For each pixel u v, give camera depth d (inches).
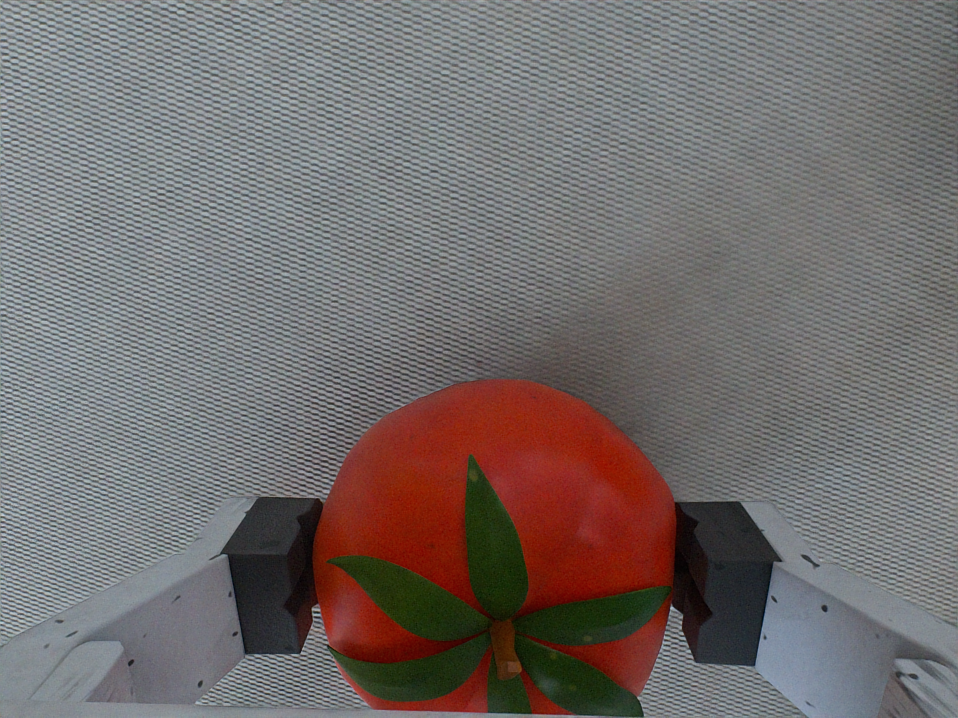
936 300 4.27
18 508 4.89
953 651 2.43
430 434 3.16
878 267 4.25
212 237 4.43
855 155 4.13
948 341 4.31
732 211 4.23
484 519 2.86
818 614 2.88
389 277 4.42
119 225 4.45
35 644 2.57
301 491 4.74
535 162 4.23
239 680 5.06
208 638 3.19
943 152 4.10
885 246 4.22
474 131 4.22
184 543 4.87
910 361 4.35
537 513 2.94
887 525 4.57
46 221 4.47
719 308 4.35
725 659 3.30
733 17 4.01
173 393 4.65
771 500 4.58
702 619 3.26
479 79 4.16
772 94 4.09
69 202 4.44
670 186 4.22
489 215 4.31
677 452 4.55
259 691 5.07
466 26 4.10
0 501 4.88
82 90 4.30
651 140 4.17
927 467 4.48
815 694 2.97
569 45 4.09
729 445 4.52
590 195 4.25
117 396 4.68
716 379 4.44
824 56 4.03
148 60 4.24
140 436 4.73
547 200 4.27
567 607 2.93
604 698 3.05
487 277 4.39
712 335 4.38
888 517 4.56
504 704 3.09
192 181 4.37
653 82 4.11
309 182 4.33
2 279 4.56
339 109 4.23
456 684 3.07
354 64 4.18
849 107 4.08
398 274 4.41
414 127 4.23
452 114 4.20
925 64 4.01
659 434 4.53
